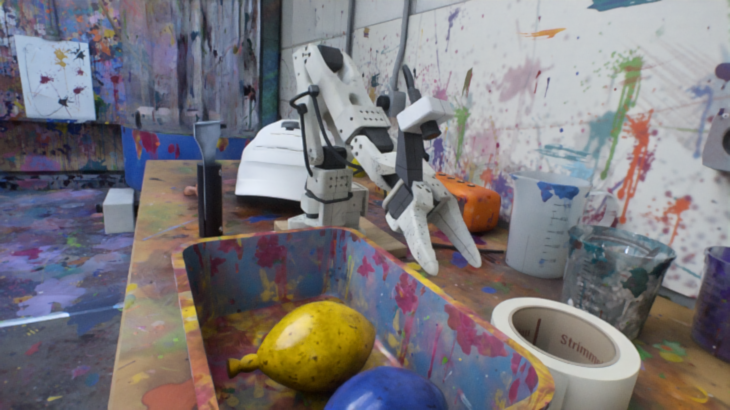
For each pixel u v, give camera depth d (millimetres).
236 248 338
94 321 1649
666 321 409
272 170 648
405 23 915
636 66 486
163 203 648
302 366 230
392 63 990
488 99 707
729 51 406
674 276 460
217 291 334
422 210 329
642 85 481
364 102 427
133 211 1128
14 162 3442
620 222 512
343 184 467
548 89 597
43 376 1329
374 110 414
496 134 694
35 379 1313
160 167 912
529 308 314
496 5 680
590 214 547
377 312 331
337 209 475
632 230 499
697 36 430
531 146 629
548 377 194
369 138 391
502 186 687
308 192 464
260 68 1917
